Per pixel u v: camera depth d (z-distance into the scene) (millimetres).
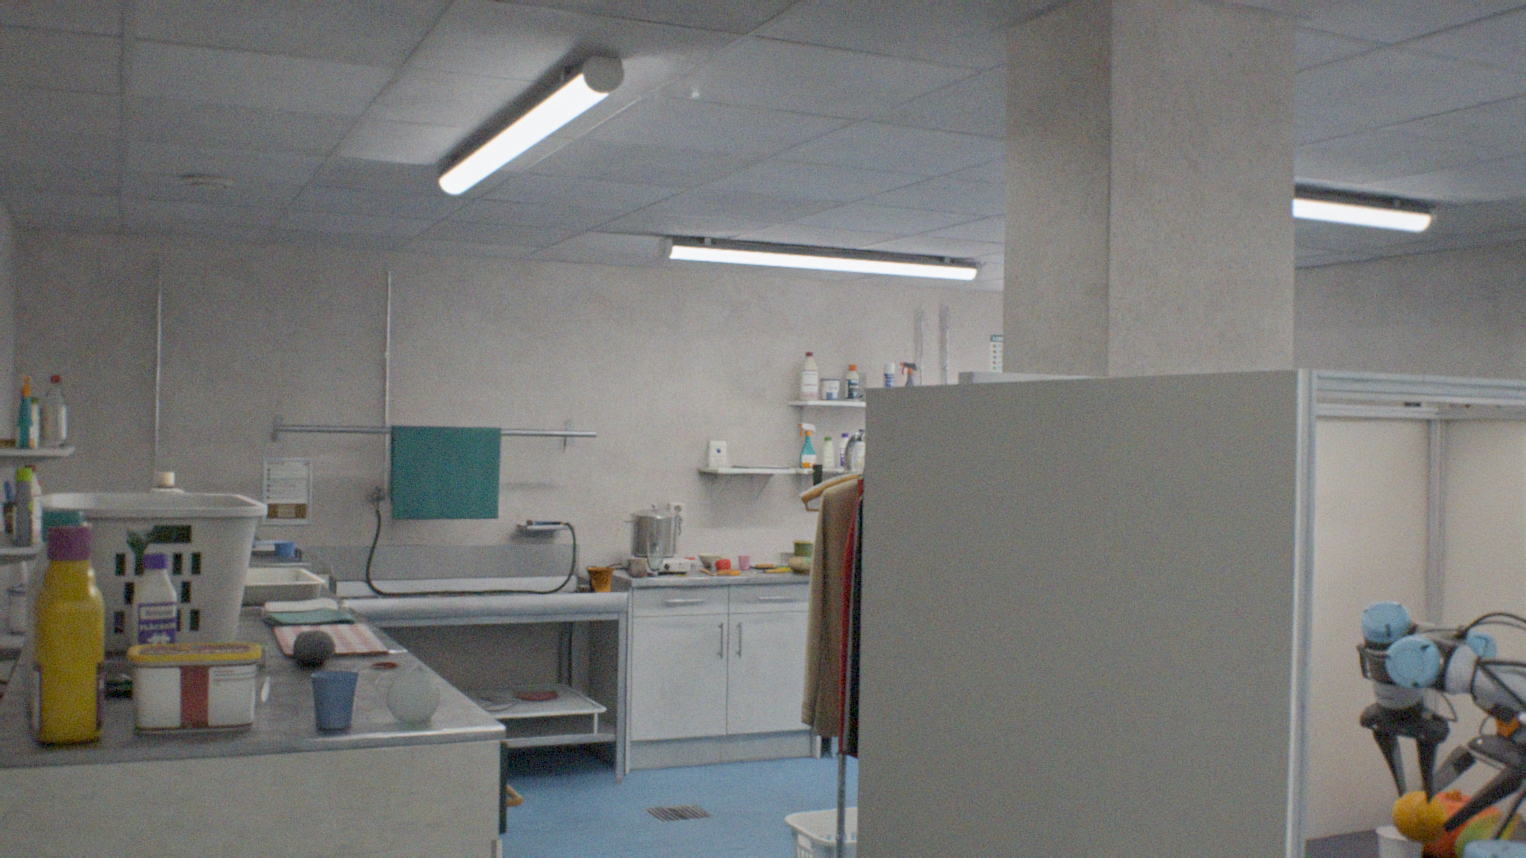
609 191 4990
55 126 3995
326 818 1890
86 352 6210
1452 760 2086
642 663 6645
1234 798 1463
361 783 1908
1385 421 2647
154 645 1955
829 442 7519
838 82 3387
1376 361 6283
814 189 4873
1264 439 1437
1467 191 4585
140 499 3012
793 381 7595
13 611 4673
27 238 6110
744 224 5717
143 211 5598
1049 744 1750
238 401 6471
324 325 6623
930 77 3321
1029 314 2817
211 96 3618
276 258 6534
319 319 6614
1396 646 1741
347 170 4653
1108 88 2601
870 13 2825
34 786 1746
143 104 3713
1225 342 2707
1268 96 2750
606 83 3130
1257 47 2738
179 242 6364
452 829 1958
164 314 6340
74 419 6192
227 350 6450
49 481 6152
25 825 1741
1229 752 1471
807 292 7626
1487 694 1686
